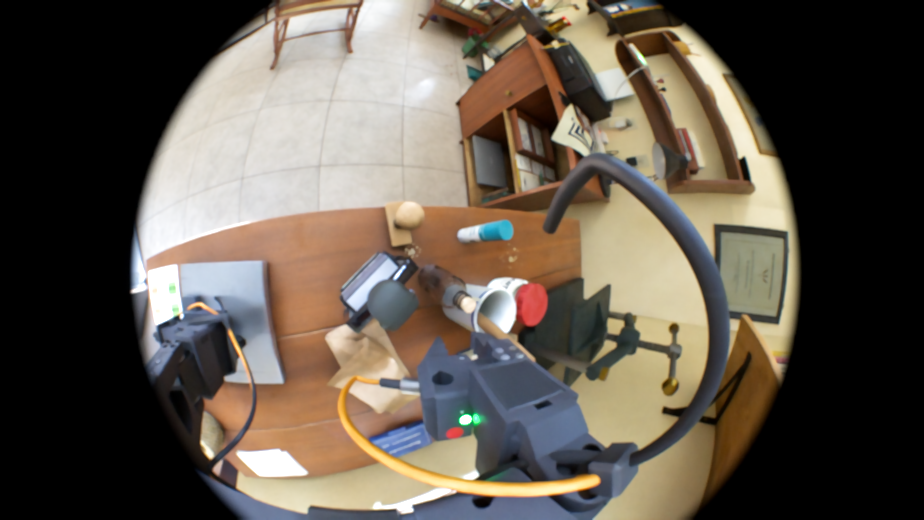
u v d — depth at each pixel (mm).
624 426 251
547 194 773
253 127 396
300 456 152
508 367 78
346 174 769
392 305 111
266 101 384
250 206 504
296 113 531
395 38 682
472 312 224
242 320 123
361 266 226
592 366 266
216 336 67
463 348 325
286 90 436
